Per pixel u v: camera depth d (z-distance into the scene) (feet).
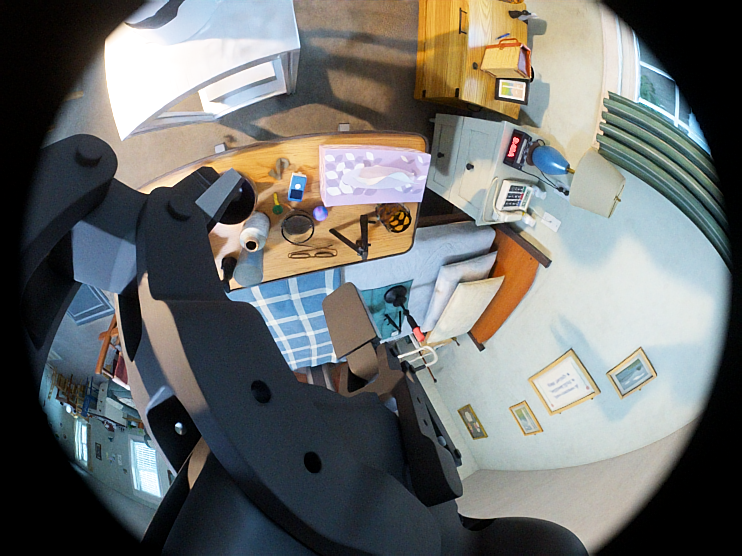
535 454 3.070
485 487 3.667
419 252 3.158
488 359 5.044
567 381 2.599
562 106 1.644
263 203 1.370
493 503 2.525
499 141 2.016
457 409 6.991
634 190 1.117
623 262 1.553
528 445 3.382
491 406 4.992
